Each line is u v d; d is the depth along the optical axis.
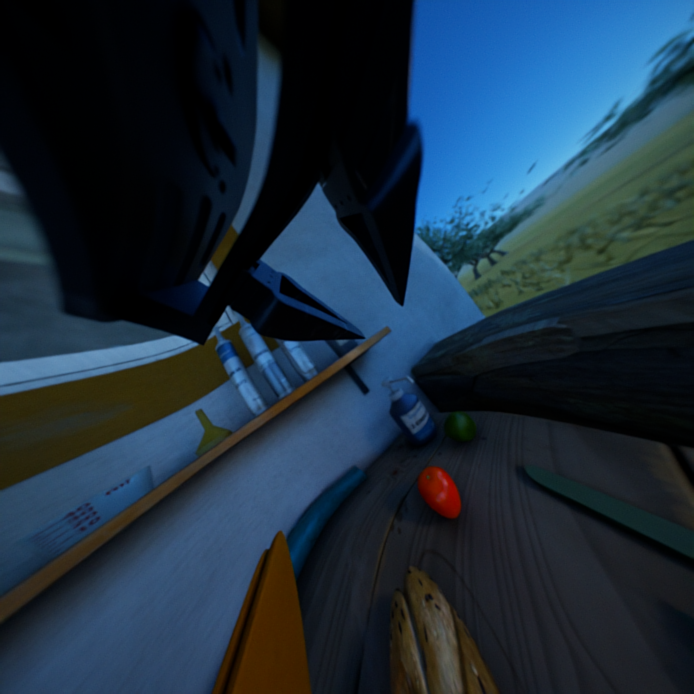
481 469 0.248
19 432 0.324
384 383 0.428
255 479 0.369
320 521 0.328
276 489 0.377
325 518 0.333
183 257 0.058
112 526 0.210
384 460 0.447
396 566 0.230
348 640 0.232
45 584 0.202
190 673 0.313
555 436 0.247
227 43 0.050
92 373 0.383
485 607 0.188
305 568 0.314
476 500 0.226
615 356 0.252
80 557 0.206
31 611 0.298
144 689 0.305
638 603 0.174
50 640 0.297
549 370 0.285
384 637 0.214
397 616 0.178
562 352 0.262
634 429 0.285
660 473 0.211
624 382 0.257
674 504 0.198
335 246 0.734
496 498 0.220
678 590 0.175
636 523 0.188
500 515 0.210
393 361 0.626
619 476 0.212
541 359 0.278
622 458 0.221
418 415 0.391
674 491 0.203
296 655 0.178
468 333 0.480
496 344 0.310
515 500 0.214
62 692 0.295
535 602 0.181
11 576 0.300
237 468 0.365
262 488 0.368
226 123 0.051
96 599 0.304
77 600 0.302
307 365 0.405
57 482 0.317
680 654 0.165
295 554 0.305
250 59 0.058
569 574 0.183
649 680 0.163
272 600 0.162
